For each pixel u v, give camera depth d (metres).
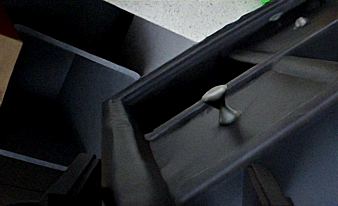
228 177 0.147
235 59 0.311
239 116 0.201
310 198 0.162
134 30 1.343
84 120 1.182
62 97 1.347
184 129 0.222
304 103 0.177
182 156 0.188
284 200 0.117
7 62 0.525
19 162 1.180
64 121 1.260
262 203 0.116
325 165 0.162
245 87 0.239
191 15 0.659
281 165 0.154
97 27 1.402
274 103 0.194
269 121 0.178
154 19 0.620
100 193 0.136
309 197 0.161
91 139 1.119
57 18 1.299
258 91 0.221
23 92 1.286
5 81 0.530
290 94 0.195
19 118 1.079
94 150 1.090
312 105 0.162
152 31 1.248
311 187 0.161
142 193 0.127
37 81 1.312
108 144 0.186
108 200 0.125
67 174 0.112
